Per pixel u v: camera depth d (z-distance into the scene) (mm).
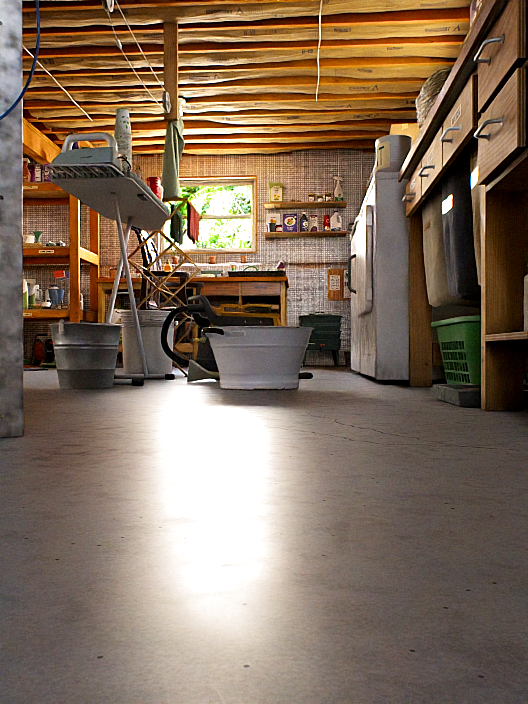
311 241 6735
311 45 4383
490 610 335
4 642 299
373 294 2759
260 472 724
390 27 4160
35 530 488
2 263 1028
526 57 1222
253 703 246
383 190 2684
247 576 387
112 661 280
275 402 1757
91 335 2413
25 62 4625
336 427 1163
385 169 2717
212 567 403
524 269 1583
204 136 6275
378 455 843
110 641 300
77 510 550
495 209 1481
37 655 286
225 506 564
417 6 3968
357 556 424
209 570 397
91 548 443
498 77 1320
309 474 712
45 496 604
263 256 6764
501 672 270
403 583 375
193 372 2923
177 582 377
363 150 6694
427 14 4031
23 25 4079
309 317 6115
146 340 3343
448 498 593
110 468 751
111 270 6033
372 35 4238
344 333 6555
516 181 1378
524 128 1203
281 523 507
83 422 1253
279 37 4268
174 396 2008
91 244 6609
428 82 2270
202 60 4585
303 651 289
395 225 2681
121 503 575
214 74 4839
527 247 1578
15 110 1038
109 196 2824
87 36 4301
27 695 252
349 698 250
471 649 291
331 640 300
